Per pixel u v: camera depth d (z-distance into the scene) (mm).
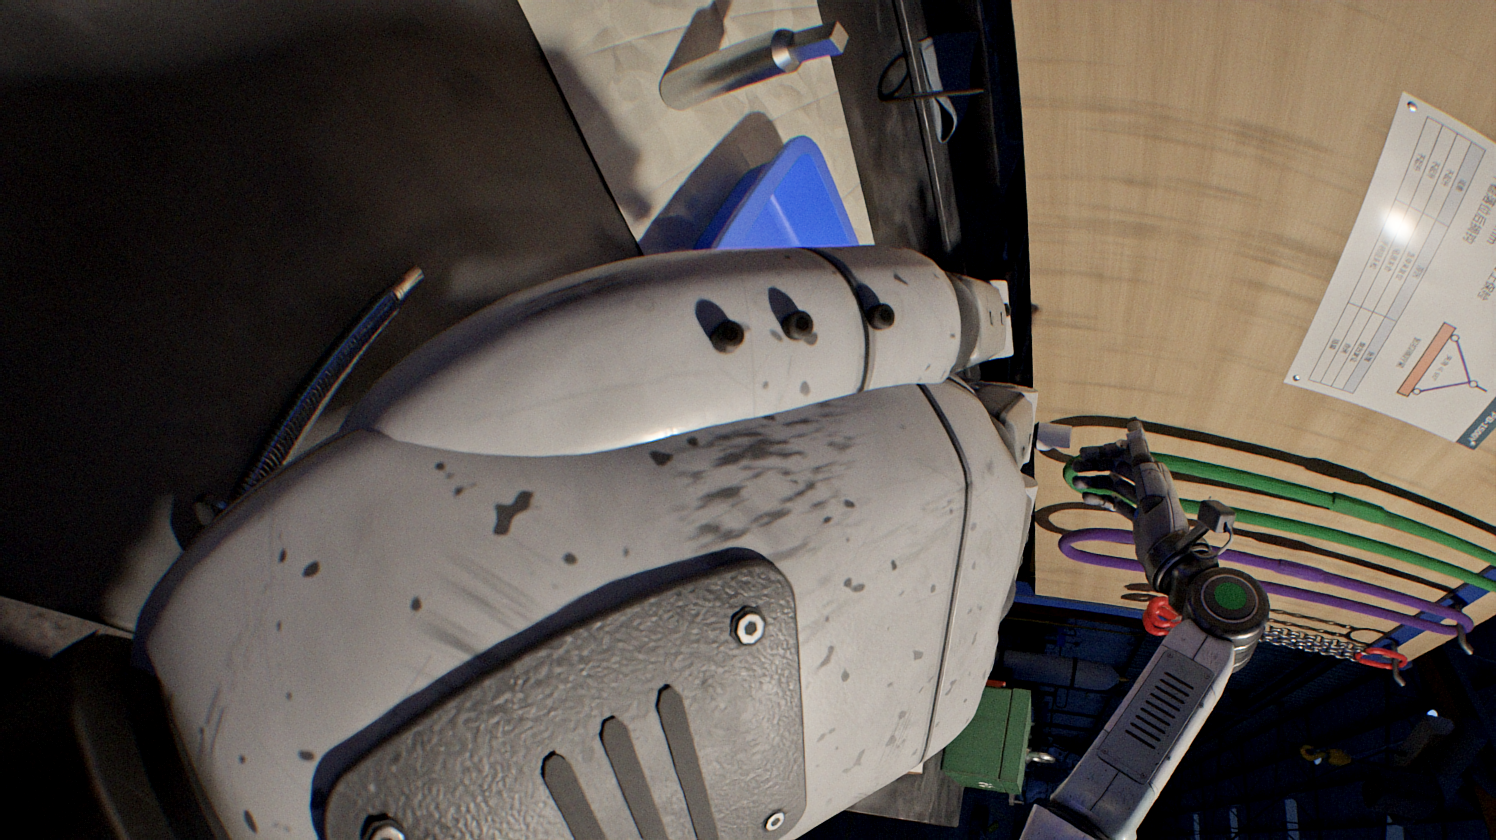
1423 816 1765
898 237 329
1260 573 943
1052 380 588
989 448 57
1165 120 223
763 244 182
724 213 139
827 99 157
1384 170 182
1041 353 546
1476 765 1774
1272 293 382
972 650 75
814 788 61
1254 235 321
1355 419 511
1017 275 753
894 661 60
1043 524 938
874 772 71
